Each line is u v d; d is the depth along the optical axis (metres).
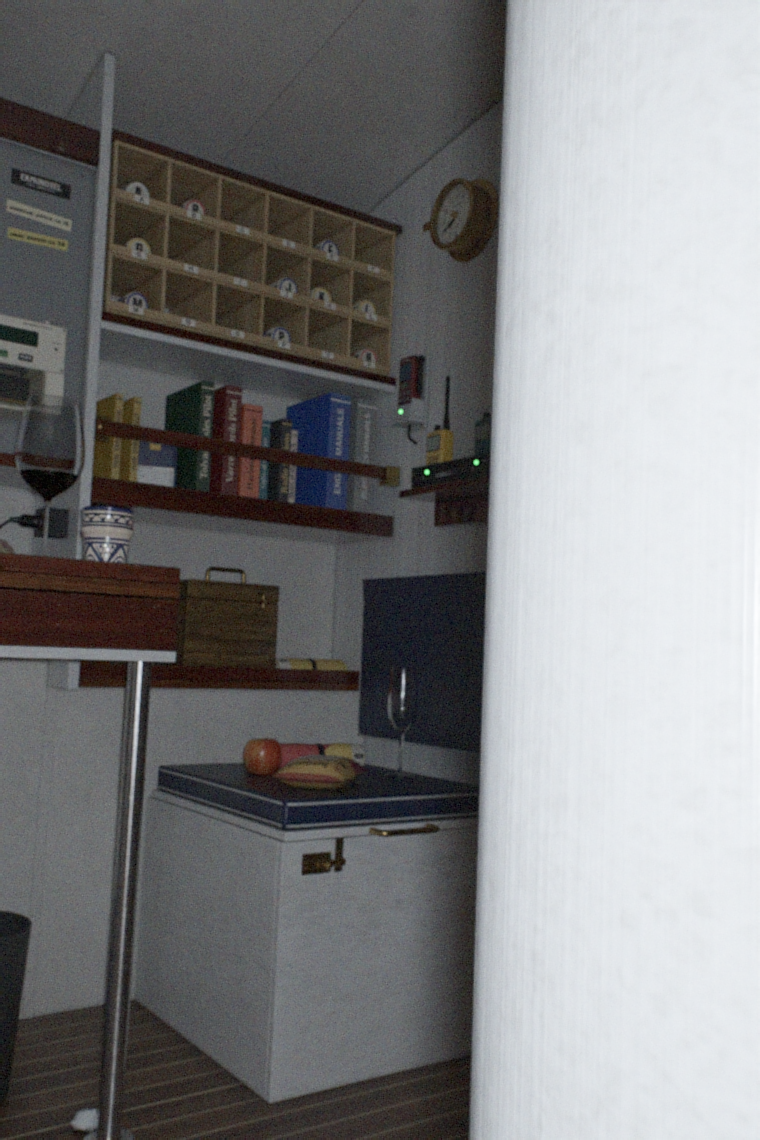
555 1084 0.253
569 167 0.275
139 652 1.528
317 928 1.722
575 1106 0.248
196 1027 1.886
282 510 2.261
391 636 2.315
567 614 0.261
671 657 0.241
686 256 0.247
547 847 0.262
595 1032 0.245
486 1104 0.282
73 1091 1.683
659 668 0.242
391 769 2.214
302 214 2.383
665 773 0.239
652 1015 0.236
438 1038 1.854
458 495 2.174
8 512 2.170
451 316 2.314
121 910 1.526
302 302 2.329
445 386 2.311
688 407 0.244
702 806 0.234
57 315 1.983
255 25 1.994
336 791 1.830
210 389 2.212
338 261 2.388
